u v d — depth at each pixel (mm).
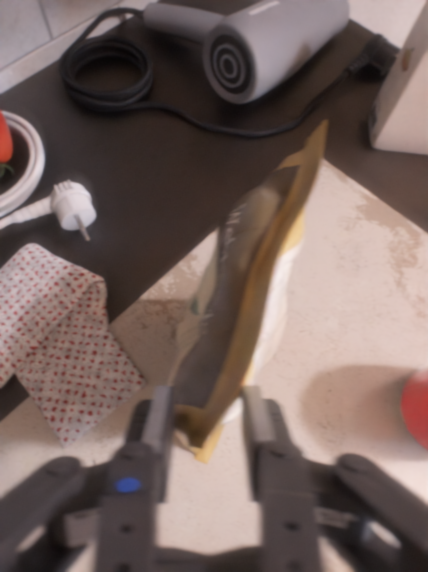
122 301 380
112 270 392
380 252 414
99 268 393
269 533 81
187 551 85
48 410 331
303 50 449
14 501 96
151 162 446
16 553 88
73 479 103
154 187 433
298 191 187
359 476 104
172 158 449
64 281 356
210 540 307
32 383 340
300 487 100
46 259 365
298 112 486
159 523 310
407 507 94
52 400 334
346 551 105
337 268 404
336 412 349
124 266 395
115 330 368
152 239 408
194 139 462
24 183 404
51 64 497
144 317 374
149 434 123
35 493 98
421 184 452
